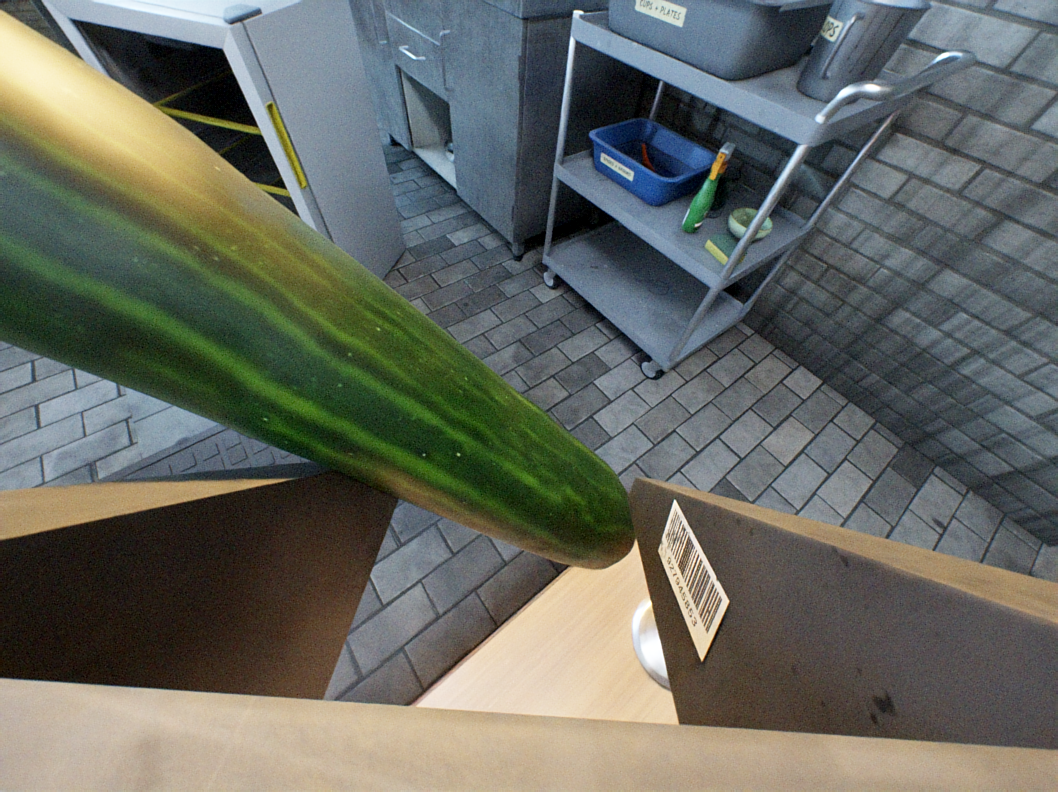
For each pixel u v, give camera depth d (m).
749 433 1.324
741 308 1.448
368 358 0.061
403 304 0.073
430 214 1.915
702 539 0.071
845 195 1.156
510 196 1.457
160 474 1.098
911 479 1.266
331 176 1.162
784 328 1.498
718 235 1.051
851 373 1.381
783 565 0.050
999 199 0.927
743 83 0.825
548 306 1.604
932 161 0.985
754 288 1.517
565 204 1.638
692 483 1.205
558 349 1.478
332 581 0.070
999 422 1.120
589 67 1.250
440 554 1.034
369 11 1.639
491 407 0.079
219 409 0.054
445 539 1.058
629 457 1.238
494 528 0.085
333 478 0.067
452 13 1.233
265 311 0.051
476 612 0.963
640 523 0.104
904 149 1.014
